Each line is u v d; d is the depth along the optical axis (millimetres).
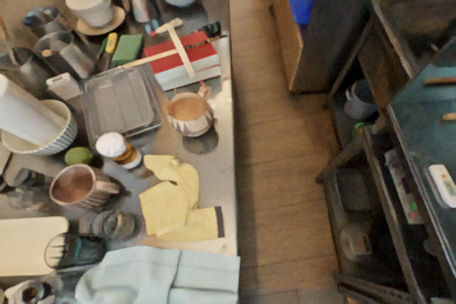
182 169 619
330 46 1177
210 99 720
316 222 1271
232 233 538
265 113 1621
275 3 1845
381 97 921
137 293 492
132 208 588
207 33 833
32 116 551
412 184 577
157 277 480
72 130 641
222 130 665
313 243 1225
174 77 702
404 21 942
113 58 821
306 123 1555
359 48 1084
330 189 1177
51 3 974
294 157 1454
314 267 1175
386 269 798
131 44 845
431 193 534
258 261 1212
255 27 2040
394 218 654
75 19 987
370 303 836
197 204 570
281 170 1424
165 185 588
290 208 1318
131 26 927
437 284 577
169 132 680
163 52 699
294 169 1419
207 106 572
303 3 1179
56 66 756
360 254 860
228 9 917
